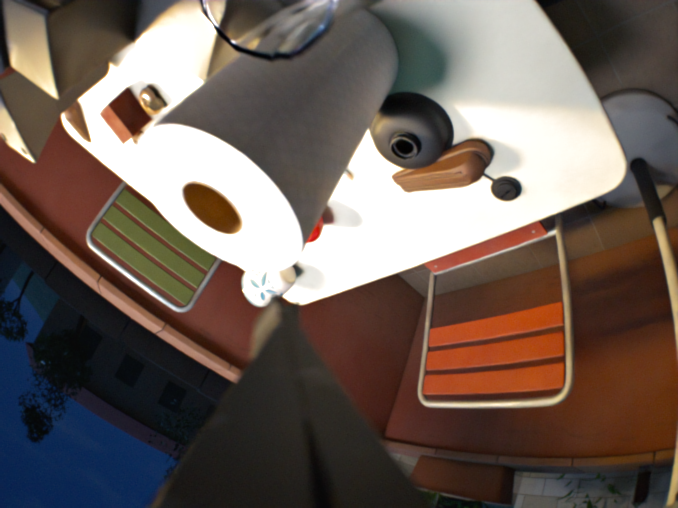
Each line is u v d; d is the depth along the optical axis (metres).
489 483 1.062
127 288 1.075
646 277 0.977
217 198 0.223
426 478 1.290
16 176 0.847
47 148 0.949
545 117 0.285
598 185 0.311
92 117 0.541
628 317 0.971
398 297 1.918
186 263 1.102
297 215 0.173
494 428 1.176
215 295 1.287
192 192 0.205
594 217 1.129
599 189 0.314
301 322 1.497
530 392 1.153
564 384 0.591
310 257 0.664
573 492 2.172
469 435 1.243
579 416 0.924
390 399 1.689
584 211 1.132
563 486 2.365
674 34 0.468
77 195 1.014
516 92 0.279
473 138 0.341
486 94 0.295
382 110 0.341
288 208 0.169
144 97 0.427
